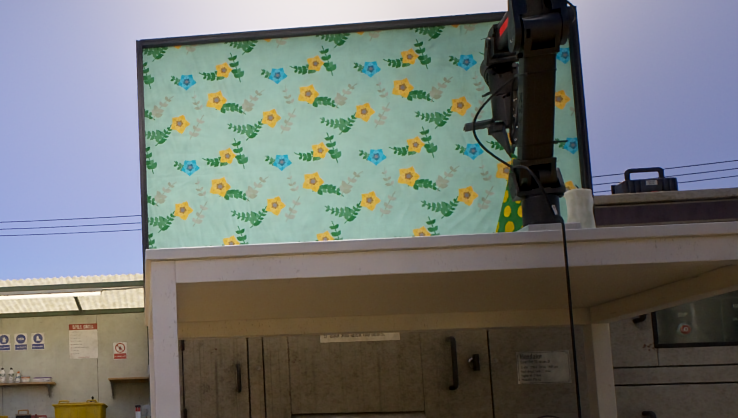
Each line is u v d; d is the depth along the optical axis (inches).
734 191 95.10
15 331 405.80
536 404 96.40
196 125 96.08
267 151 94.74
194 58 96.93
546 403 96.25
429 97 93.08
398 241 58.27
